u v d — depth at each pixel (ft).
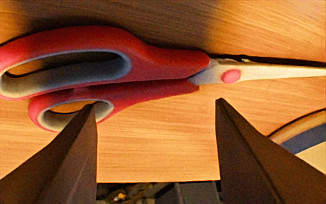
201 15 0.460
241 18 0.480
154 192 11.485
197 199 9.860
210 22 0.476
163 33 0.478
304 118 0.847
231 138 0.294
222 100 0.349
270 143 0.257
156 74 0.502
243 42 0.531
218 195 10.365
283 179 0.210
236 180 0.283
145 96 0.546
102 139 0.734
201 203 9.847
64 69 0.480
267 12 0.477
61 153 0.256
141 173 0.977
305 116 0.854
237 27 0.496
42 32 0.412
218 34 0.503
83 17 0.419
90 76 0.478
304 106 0.801
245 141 0.264
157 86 0.533
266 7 0.467
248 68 0.552
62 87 0.478
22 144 0.683
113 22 0.439
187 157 0.934
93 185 0.334
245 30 0.506
